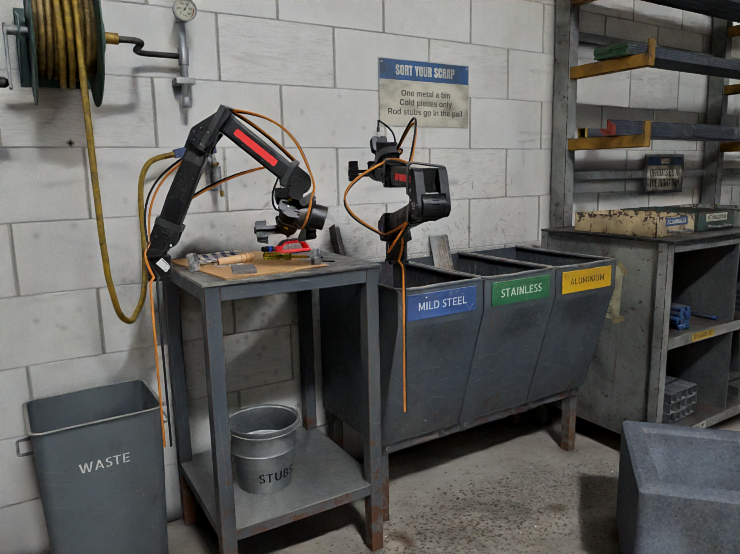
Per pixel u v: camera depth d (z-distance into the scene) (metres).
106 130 1.670
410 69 2.165
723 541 1.396
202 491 1.699
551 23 2.505
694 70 2.603
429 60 2.211
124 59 1.669
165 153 1.696
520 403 2.143
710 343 2.413
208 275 1.495
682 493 1.415
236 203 1.898
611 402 2.305
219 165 1.853
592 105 2.712
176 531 1.879
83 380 1.730
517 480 2.152
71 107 1.615
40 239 1.622
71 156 1.633
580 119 2.680
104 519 1.537
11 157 1.559
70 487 1.476
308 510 1.622
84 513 1.506
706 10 2.719
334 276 1.562
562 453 2.349
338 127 2.050
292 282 1.501
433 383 1.842
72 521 1.492
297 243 2.031
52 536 1.479
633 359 2.199
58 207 1.634
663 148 3.035
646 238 2.092
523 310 1.925
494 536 1.823
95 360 1.740
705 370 2.443
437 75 2.231
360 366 1.878
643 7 2.803
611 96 2.769
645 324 2.140
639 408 2.198
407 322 1.675
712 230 2.315
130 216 1.738
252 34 1.849
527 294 1.909
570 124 2.521
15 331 1.620
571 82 2.489
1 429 1.634
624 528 1.666
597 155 2.775
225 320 1.934
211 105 1.814
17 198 1.579
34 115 1.572
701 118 3.178
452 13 2.232
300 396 2.120
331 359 2.057
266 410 1.822
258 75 1.877
